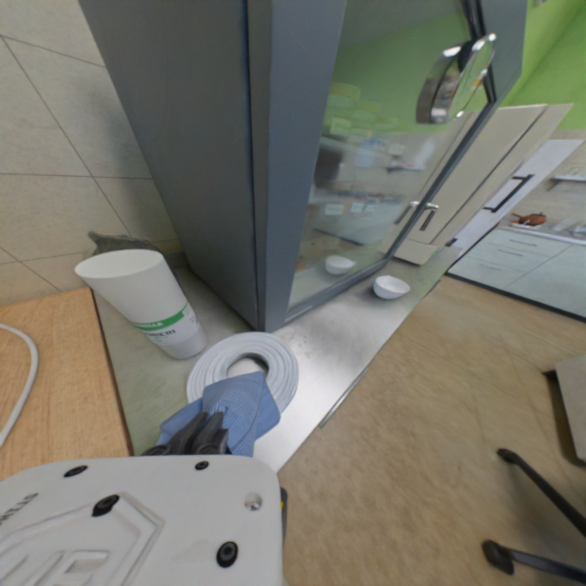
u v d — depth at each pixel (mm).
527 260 1784
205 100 148
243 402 157
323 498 669
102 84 303
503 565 560
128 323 383
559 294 1747
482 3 170
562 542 633
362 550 583
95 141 336
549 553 611
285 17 92
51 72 270
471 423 926
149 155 314
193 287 510
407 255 780
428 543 606
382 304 523
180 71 152
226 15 102
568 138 1648
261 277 243
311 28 101
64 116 300
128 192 410
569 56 1480
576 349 1448
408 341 1358
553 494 659
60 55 267
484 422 935
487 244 1927
